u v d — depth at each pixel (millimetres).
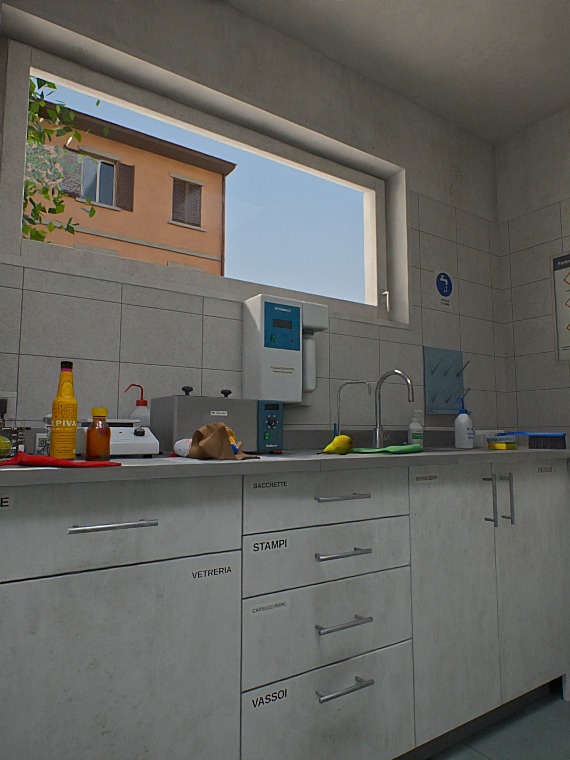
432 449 2177
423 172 2691
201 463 1089
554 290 2726
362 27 2200
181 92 2017
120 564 1011
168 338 1813
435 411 2497
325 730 1247
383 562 1400
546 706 1816
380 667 1362
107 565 997
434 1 2068
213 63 2021
